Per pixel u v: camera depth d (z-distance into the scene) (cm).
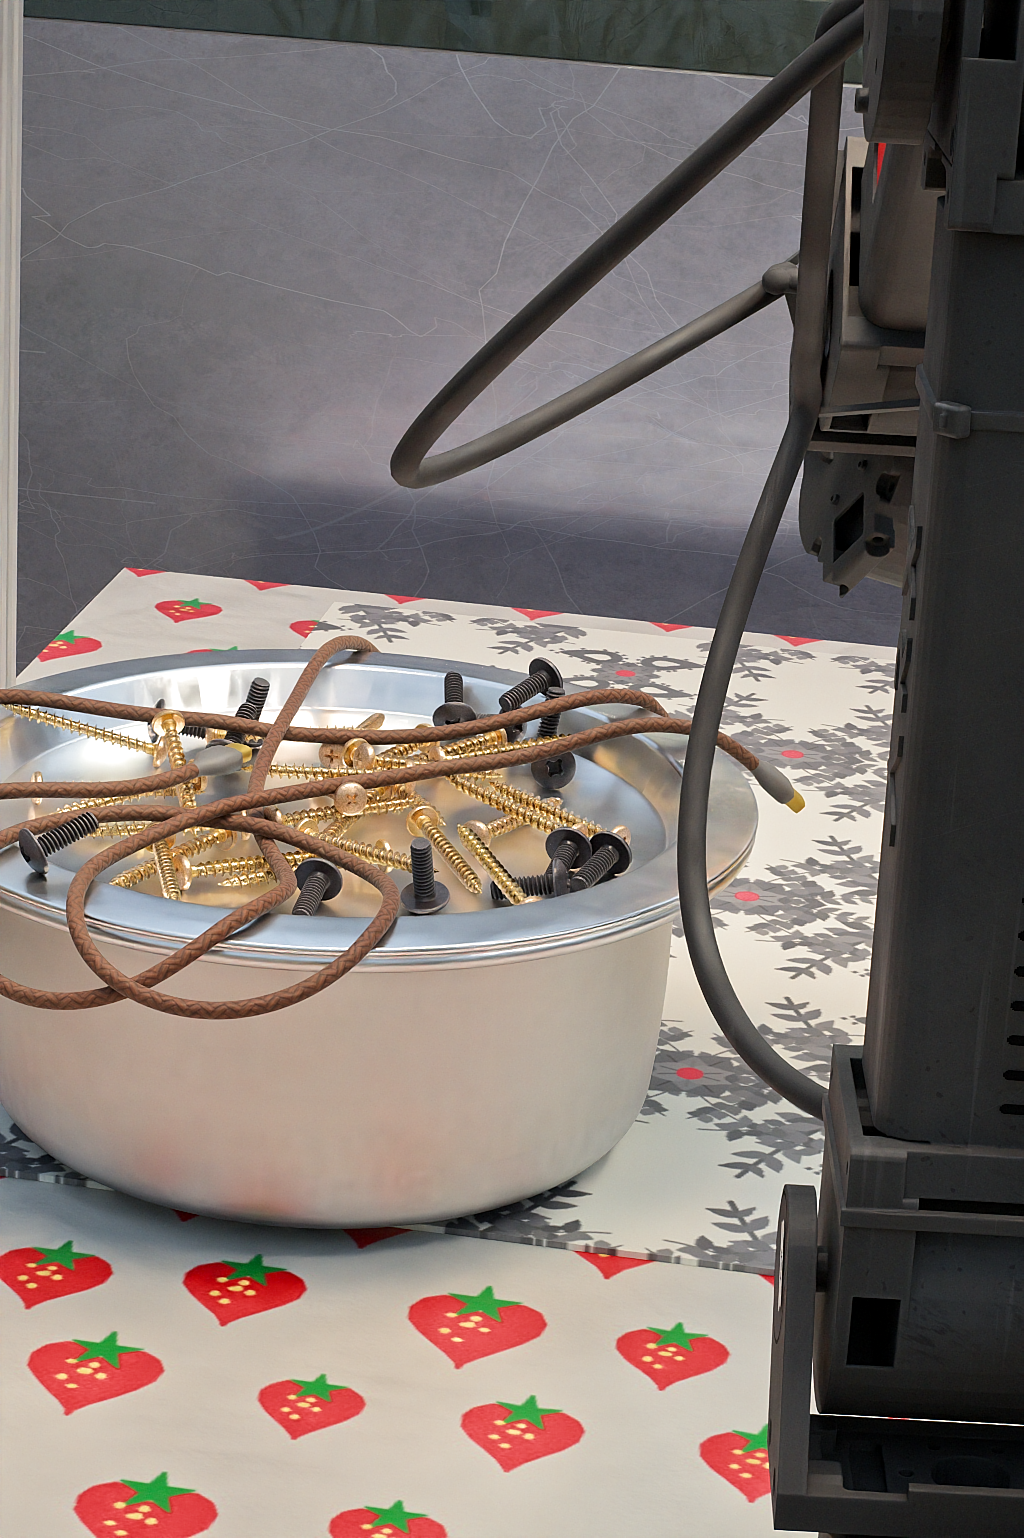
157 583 164.8
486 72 168.2
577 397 96.5
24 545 177.9
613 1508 93.3
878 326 90.9
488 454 93.4
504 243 170.0
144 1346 99.8
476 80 168.4
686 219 168.3
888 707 153.3
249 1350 100.0
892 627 171.9
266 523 175.5
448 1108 103.5
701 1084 117.2
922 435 73.4
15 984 98.5
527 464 172.6
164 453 175.4
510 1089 104.3
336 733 114.2
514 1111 104.7
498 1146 104.9
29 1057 106.5
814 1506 75.5
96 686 117.3
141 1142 104.4
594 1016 105.7
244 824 106.2
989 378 70.0
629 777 115.3
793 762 146.3
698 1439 96.8
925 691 72.1
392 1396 98.0
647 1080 111.1
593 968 105.1
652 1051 110.7
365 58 169.0
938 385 70.9
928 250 87.0
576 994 104.8
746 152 167.1
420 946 99.0
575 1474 94.8
